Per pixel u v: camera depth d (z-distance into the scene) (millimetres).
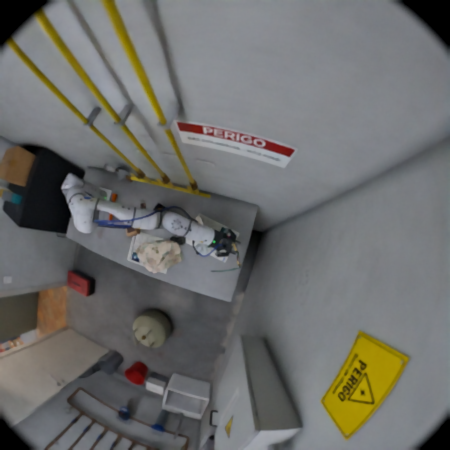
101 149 637
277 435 213
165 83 250
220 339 1717
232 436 278
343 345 281
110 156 713
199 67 205
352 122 217
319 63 139
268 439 211
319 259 543
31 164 609
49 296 1744
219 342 1713
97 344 1672
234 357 697
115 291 1768
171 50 168
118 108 337
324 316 403
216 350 1703
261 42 136
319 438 146
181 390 1374
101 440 455
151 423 1016
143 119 387
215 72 213
